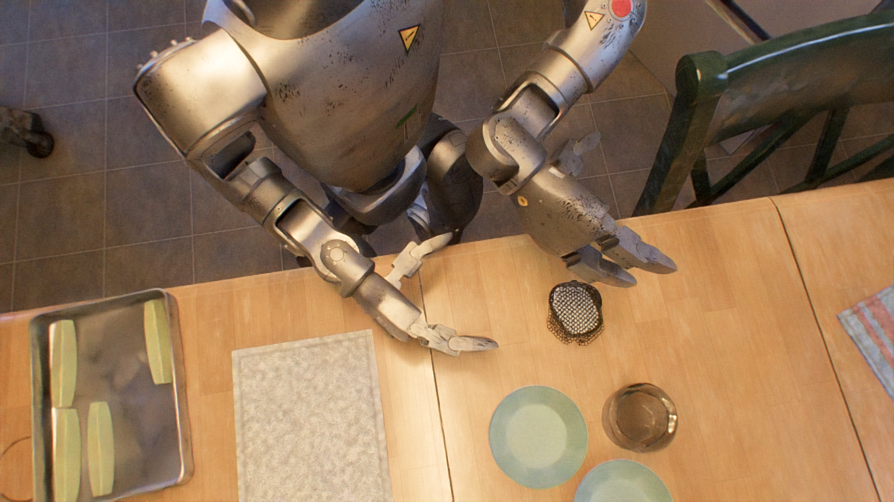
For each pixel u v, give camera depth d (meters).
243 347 0.759
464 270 0.795
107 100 1.722
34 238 1.592
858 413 0.747
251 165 0.659
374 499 0.703
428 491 0.711
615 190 1.664
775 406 0.748
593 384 0.753
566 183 0.562
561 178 0.566
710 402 0.748
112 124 1.699
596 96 1.754
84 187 1.639
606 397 0.748
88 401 0.733
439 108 1.733
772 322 0.781
